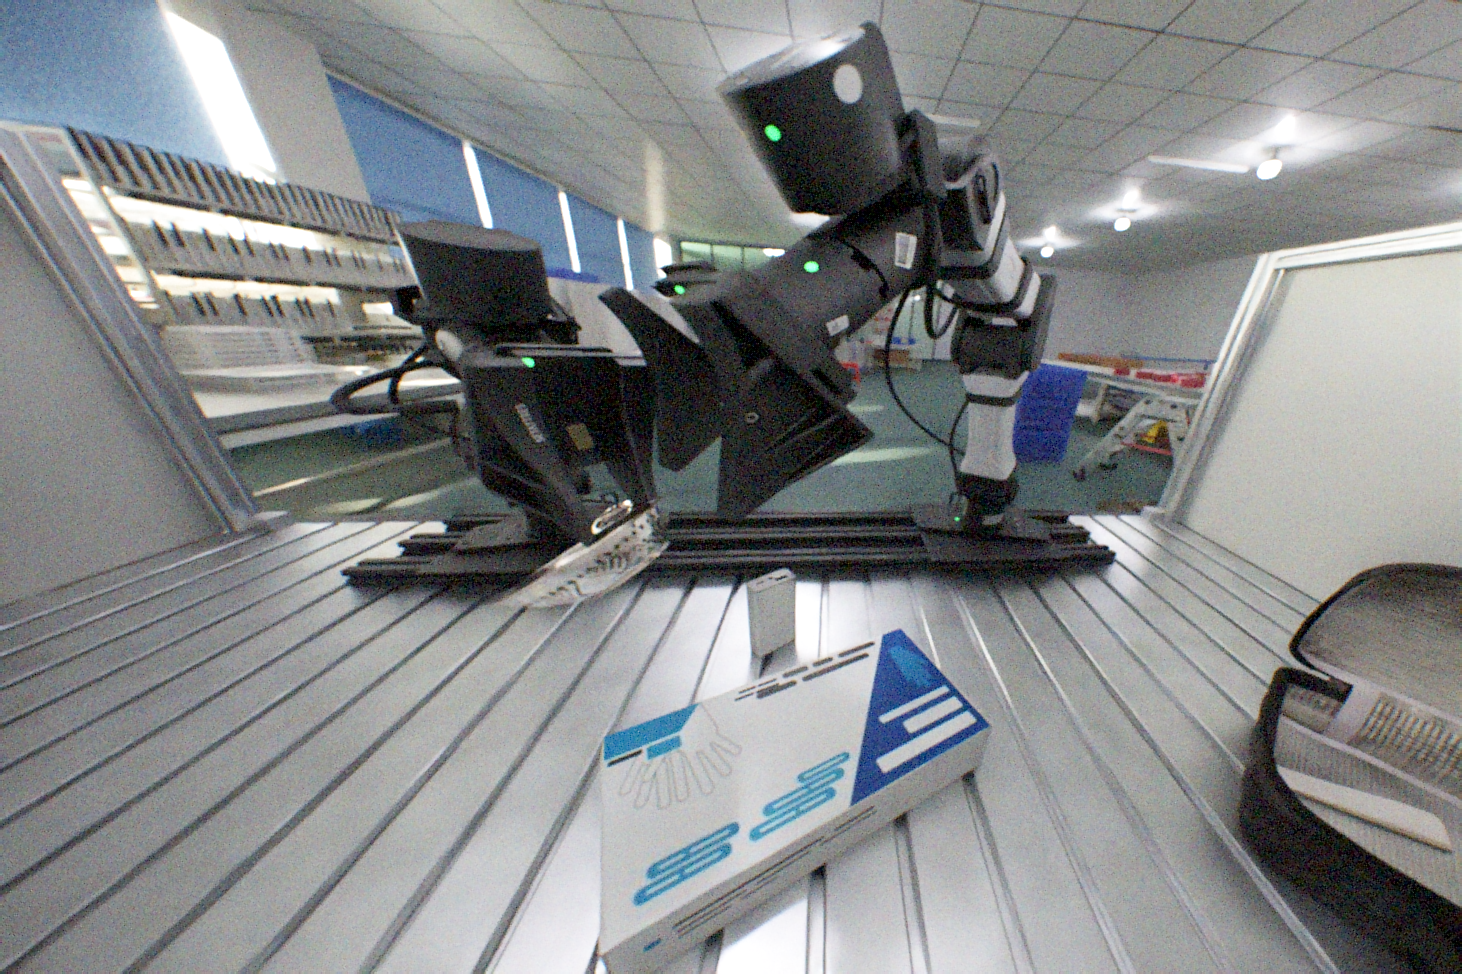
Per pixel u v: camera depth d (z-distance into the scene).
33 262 0.447
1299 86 3.285
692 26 3.008
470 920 0.233
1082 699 0.400
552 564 0.210
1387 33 2.695
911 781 0.283
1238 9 2.575
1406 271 0.503
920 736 0.304
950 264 0.308
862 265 0.206
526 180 6.209
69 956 0.213
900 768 0.281
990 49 3.065
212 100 3.138
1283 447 0.633
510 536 0.556
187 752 0.310
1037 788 0.319
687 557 0.560
